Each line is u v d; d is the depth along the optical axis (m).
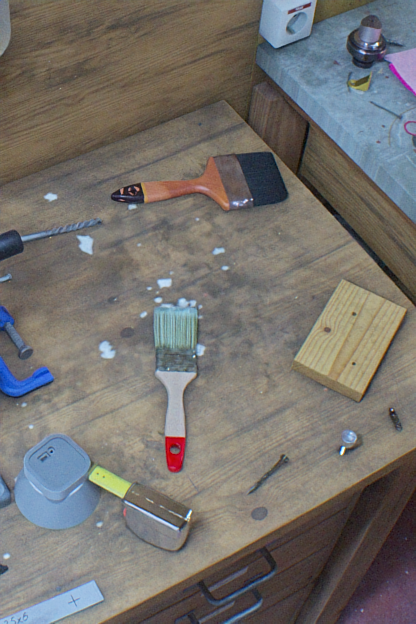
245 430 1.217
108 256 1.417
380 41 1.504
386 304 1.307
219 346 1.305
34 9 1.331
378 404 1.229
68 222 1.463
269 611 1.623
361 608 1.880
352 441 1.159
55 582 1.095
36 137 1.487
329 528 1.452
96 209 1.478
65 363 1.299
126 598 1.077
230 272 1.387
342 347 1.265
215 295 1.362
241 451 1.197
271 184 1.473
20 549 1.125
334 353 1.260
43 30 1.362
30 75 1.403
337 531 1.489
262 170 1.493
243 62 1.593
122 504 1.158
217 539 1.120
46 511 1.129
